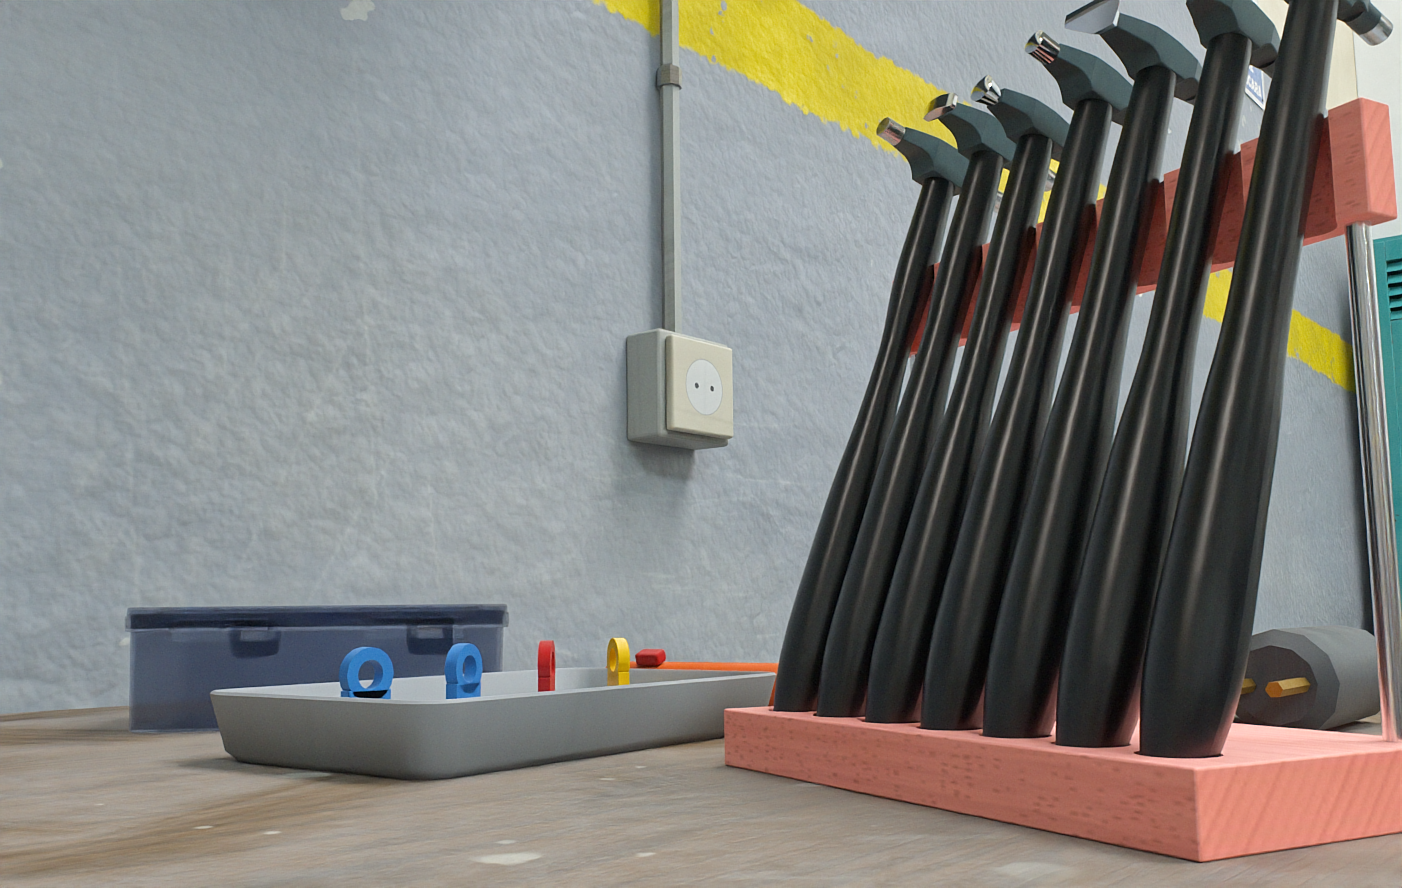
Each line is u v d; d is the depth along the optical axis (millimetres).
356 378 879
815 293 1333
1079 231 372
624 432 1086
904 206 1495
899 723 352
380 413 892
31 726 592
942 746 314
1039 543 321
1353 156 302
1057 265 368
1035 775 285
